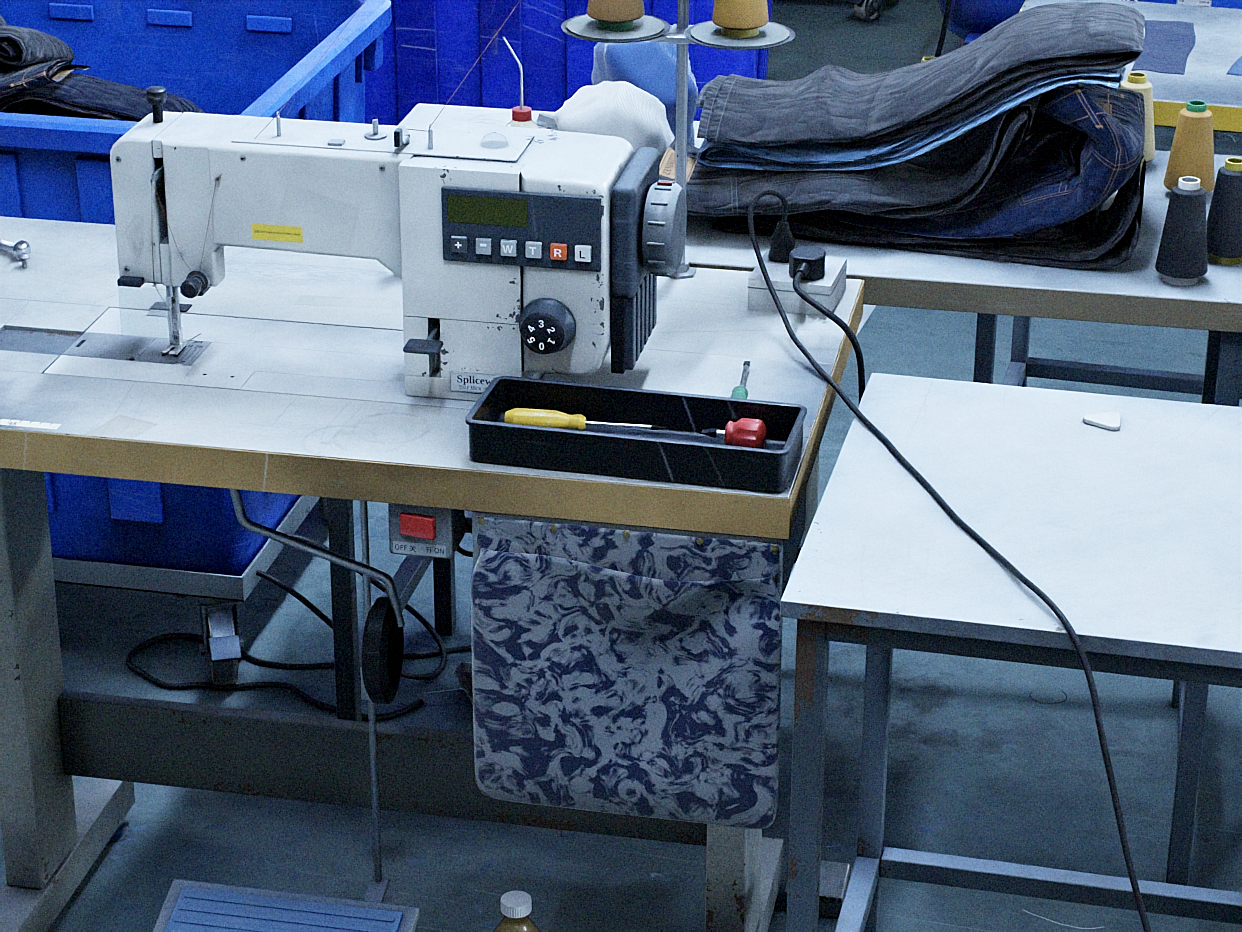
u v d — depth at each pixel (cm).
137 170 258.8
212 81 395.4
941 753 348.5
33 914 303.0
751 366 267.5
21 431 253.0
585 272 251.5
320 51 359.2
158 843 328.7
